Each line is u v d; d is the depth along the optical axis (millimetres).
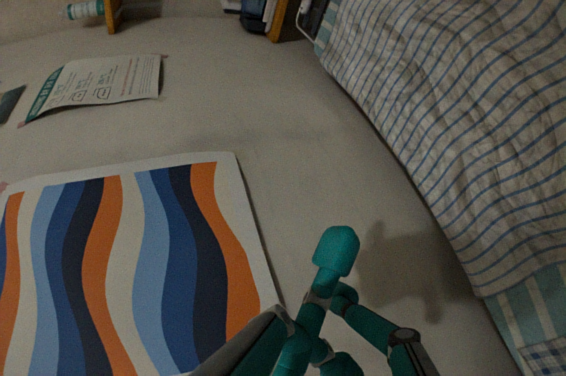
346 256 111
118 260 209
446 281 327
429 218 399
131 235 229
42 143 243
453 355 251
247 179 325
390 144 374
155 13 588
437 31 238
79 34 445
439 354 249
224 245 257
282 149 379
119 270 204
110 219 228
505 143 199
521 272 189
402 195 409
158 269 221
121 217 234
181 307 207
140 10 552
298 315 102
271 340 57
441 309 293
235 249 257
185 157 305
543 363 141
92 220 218
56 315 149
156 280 214
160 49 471
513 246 201
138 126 320
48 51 368
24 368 103
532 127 163
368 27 349
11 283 139
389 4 291
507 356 266
